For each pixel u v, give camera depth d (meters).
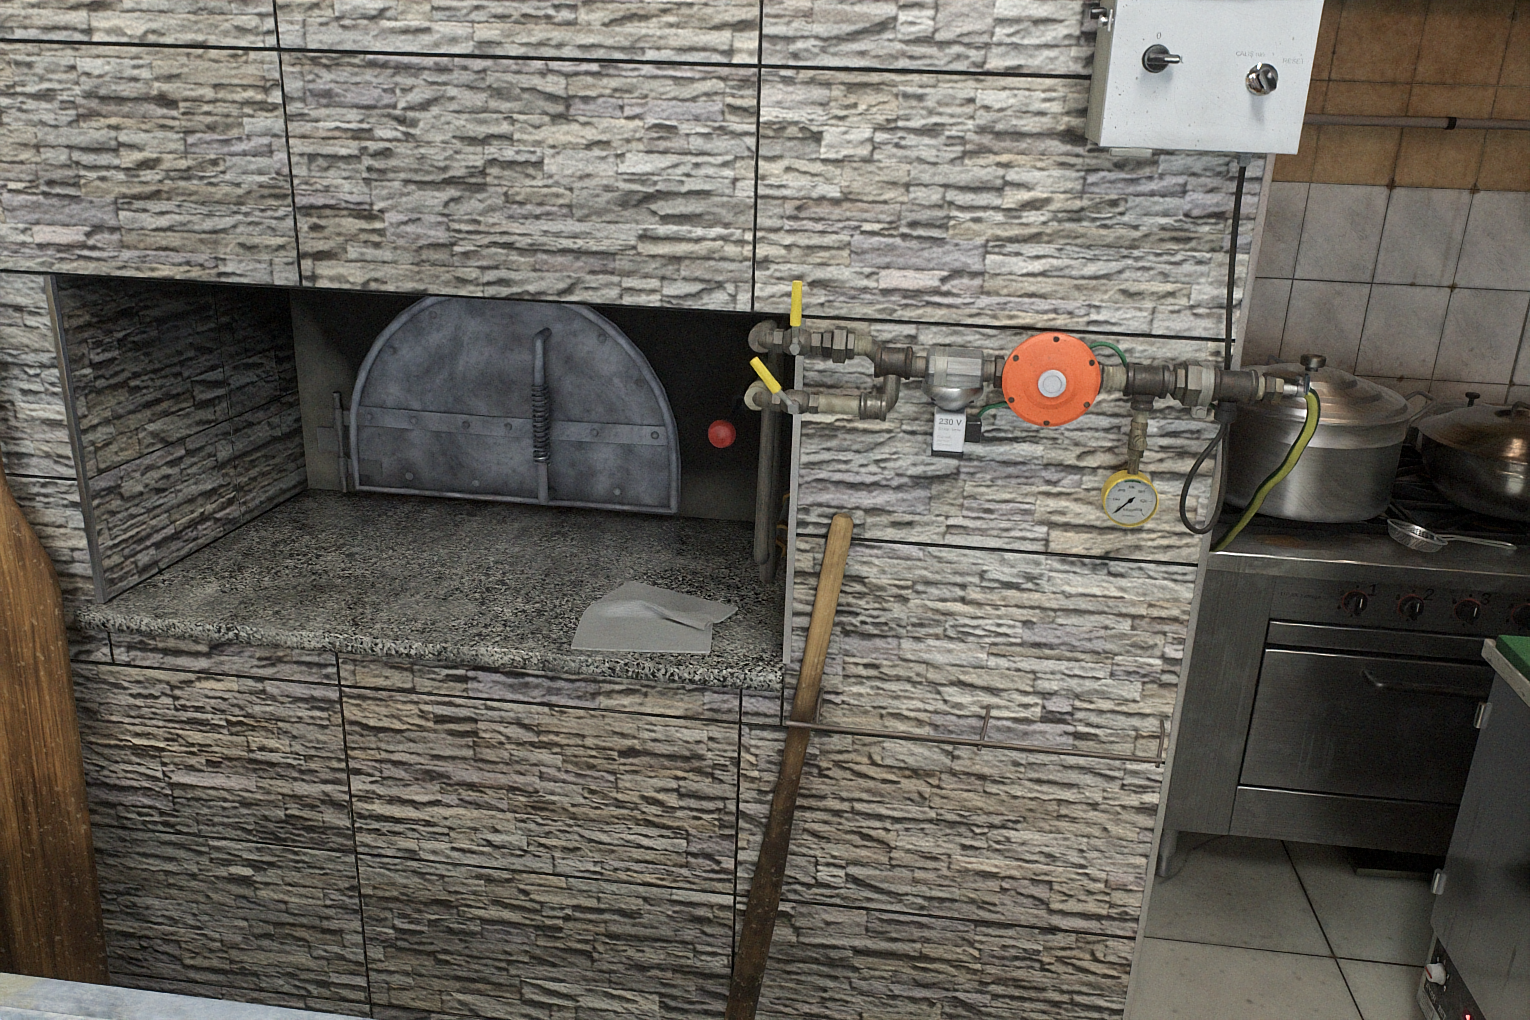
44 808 1.864
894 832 1.822
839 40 1.464
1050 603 1.668
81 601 1.870
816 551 1.687
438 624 1.834
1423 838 2.750
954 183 1.502
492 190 1.577
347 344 2.263
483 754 1.869
